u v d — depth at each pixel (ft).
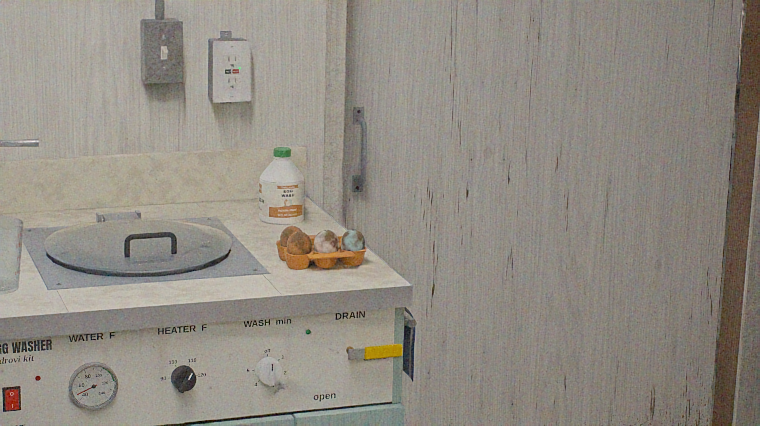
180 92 10.727
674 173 12.436
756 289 12.506
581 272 12.392
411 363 9.993
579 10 11.853
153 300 8.938
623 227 12.411
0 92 10.359
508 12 11.681
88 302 8.877
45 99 10.460
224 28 10.715
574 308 12.450
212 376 9.127
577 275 12.388
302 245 9.498
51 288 9.067
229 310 8.992
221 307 8.972
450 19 11.555
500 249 12.127
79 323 8.739
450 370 12.243
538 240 12.209
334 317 9.274
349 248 9.612
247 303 9.015
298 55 10.920
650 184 12.394
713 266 12.752
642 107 12.211
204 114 10.815
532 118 11.946
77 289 9.083
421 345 12.115
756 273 12.470
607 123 12.151
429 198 11.843
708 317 12.853
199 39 10.681
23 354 8.752
